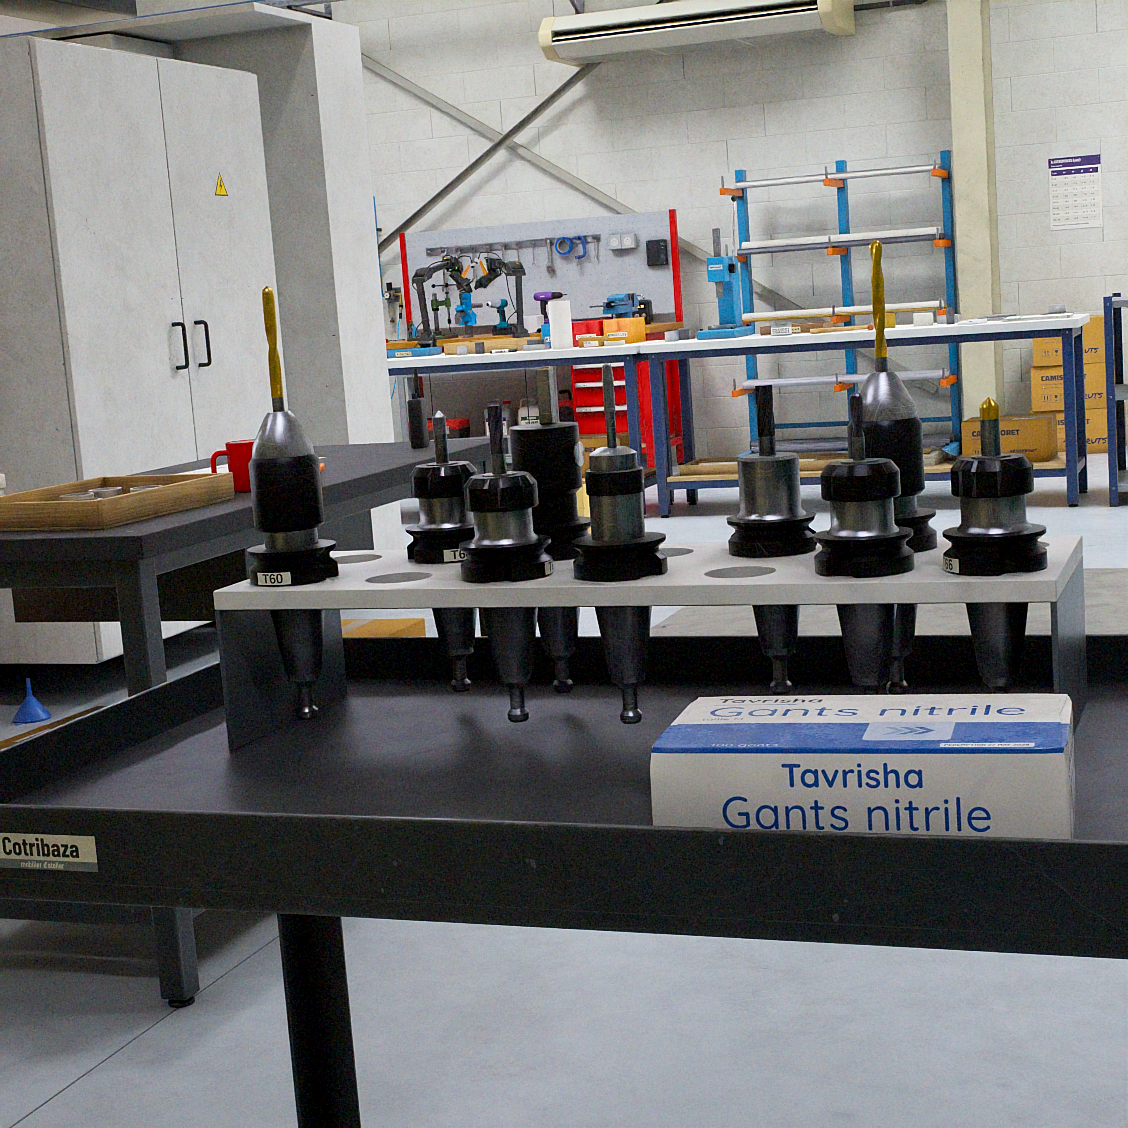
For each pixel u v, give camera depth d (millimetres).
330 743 1324
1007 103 11084
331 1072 1619
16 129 5476
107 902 1066
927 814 942
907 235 11056
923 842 895
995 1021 2885
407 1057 2913
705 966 3204
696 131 11751
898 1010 2955
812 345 8892
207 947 3486
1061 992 2979
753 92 11589
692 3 11016
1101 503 8641
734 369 11914
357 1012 3112
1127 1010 2890
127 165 5840
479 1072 2837
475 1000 3127
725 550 1321
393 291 12573
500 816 1108
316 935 1602
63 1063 2989
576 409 11371
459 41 12193
